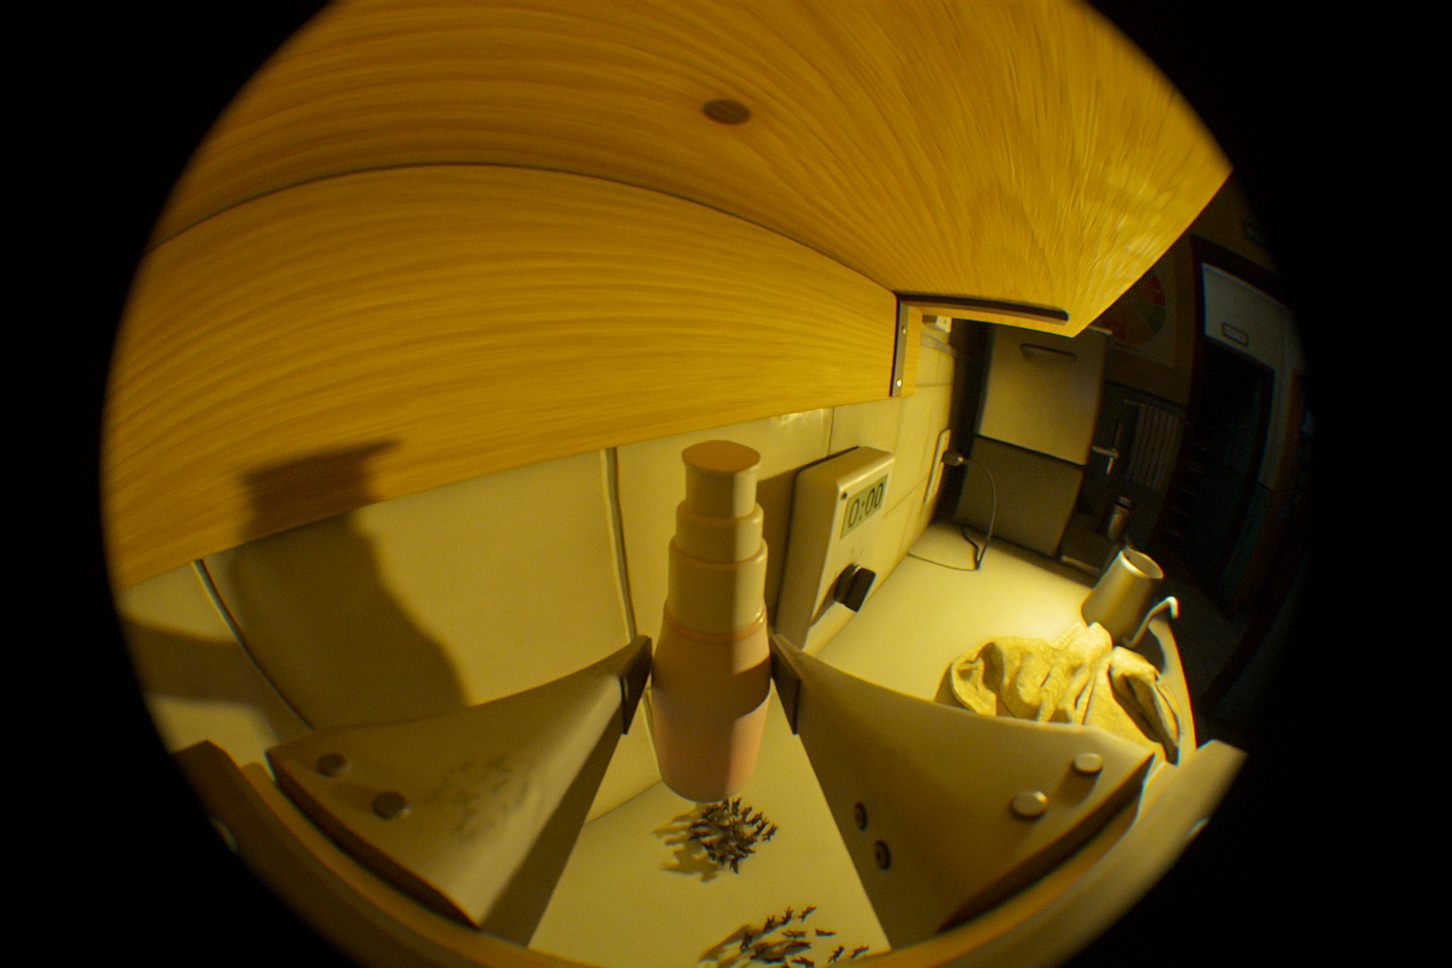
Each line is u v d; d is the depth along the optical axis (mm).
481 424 79
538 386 86
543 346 84
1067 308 124
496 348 76
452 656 90
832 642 369
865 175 68
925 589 446
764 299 133
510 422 84
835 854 145
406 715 78
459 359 70
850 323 185
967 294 175
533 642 112
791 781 214
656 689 83
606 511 120
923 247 115
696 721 76
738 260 118
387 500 69
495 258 67
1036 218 56
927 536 591
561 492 106
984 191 56
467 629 93
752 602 75
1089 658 217
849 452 232
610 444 107
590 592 124
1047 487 451
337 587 60
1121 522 446
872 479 208
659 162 71
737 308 125
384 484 64
